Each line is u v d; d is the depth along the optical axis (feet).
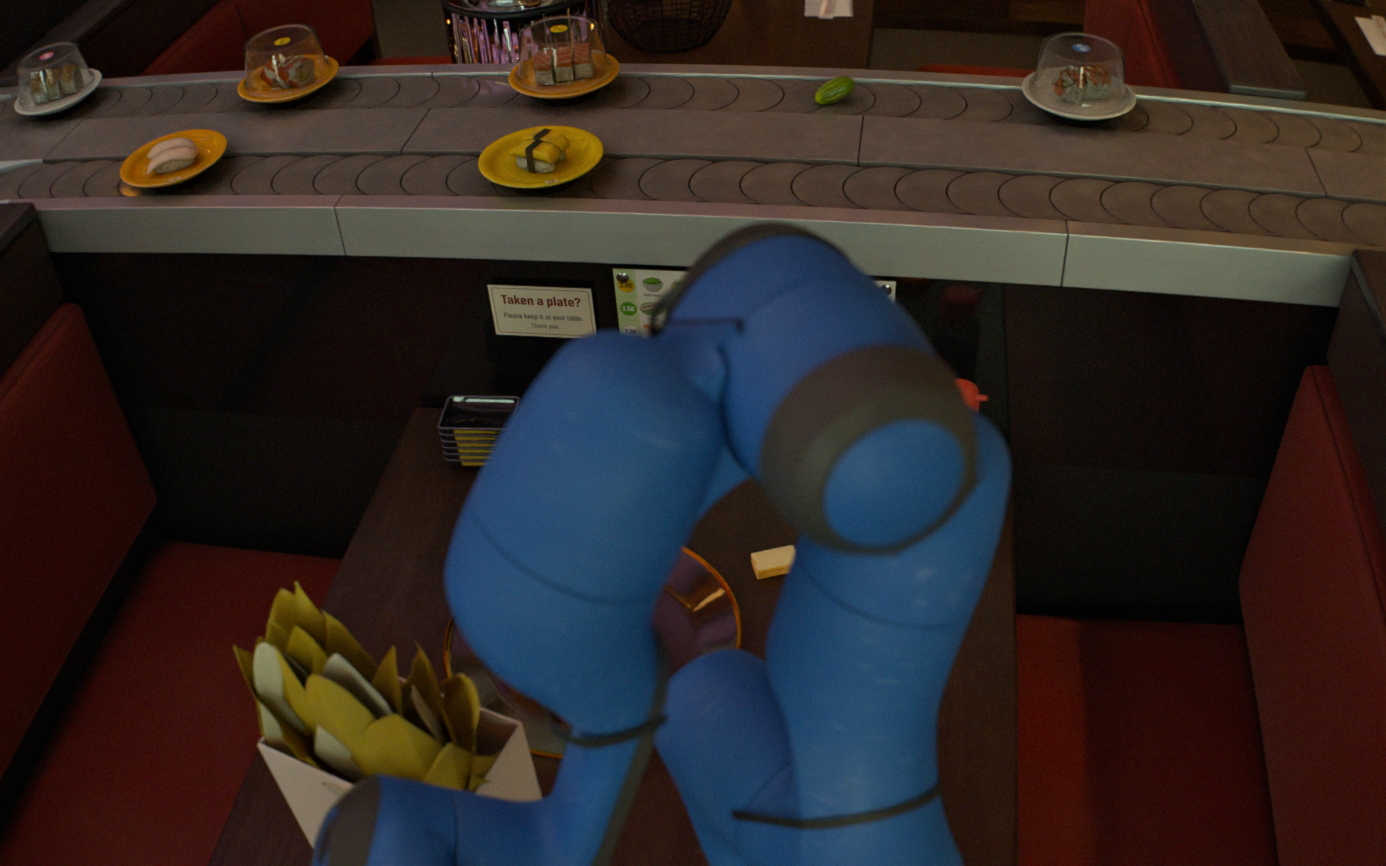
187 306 5.424
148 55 7.314
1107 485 5.354
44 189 5.255
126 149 5.448
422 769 3.153
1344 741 3.754
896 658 2.312
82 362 5.360
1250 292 4.539
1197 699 5.279
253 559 6.181
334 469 5.976
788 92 5.467
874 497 1.843
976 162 4.922
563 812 2.461
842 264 2.122
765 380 1.940
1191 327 4.761
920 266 4.697
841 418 1.812
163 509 6.387
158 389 5.795
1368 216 4.599
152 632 5.811
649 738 2.326
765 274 2.095
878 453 1.819
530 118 5.363
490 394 5.507
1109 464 5.268
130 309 5.485
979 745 4.100
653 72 5.652
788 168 4.957
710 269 2.213
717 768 2.666
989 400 5.141
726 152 5.048
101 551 5.577
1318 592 4.193
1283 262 4.431
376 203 4.888
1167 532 5.482
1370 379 4.107
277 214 4.946
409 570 4.811
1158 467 5.239
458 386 5.503
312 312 5.345
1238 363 4.833
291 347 5.494
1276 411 4.955
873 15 8.644
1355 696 3.711
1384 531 3.884
